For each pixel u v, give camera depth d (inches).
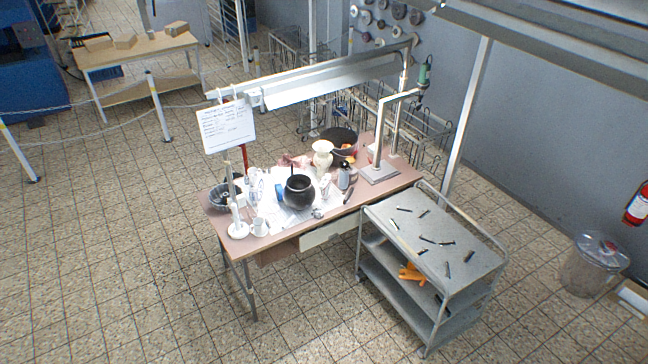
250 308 135.14
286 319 132.03
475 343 125.54
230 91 91.71
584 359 121.42
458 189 181.00
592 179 142.72
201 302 136.89
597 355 122.33
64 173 190.08
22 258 151.23
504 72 158.51
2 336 127.22
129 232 161.36
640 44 38.85
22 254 152.71
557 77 140.91
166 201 175.22
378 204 122.25
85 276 145.01
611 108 129.14
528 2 46.55
